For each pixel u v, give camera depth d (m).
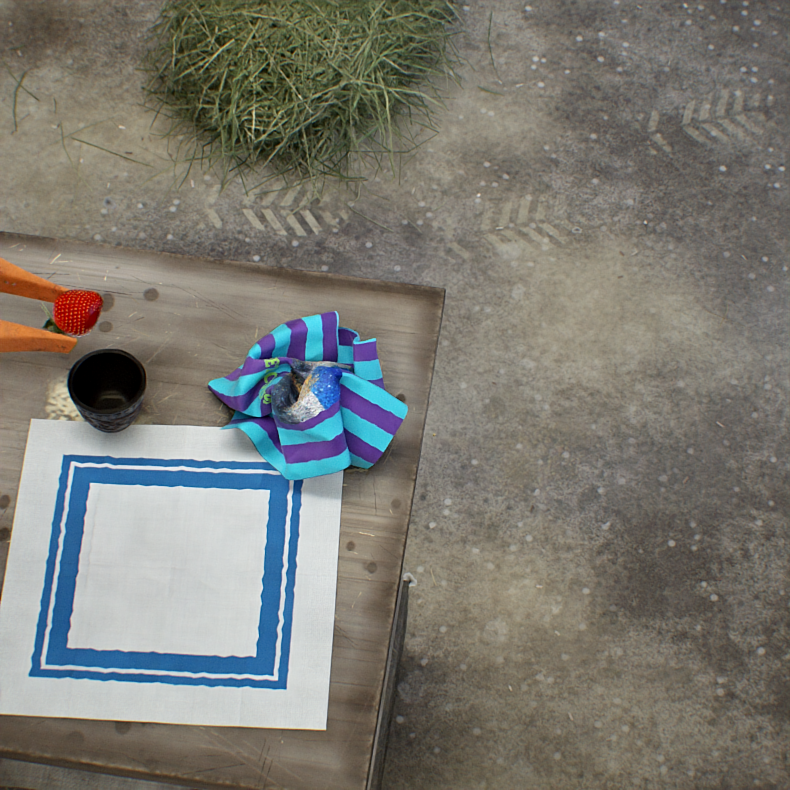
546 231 3.121
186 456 1.992
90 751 1.838
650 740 2.706
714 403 2.972
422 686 2.740
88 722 1.852
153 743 1.843
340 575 1.933
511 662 2.760
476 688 2.740
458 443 2.930
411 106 3.239
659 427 2.950
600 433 2.943
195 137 3.110
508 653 2.766
